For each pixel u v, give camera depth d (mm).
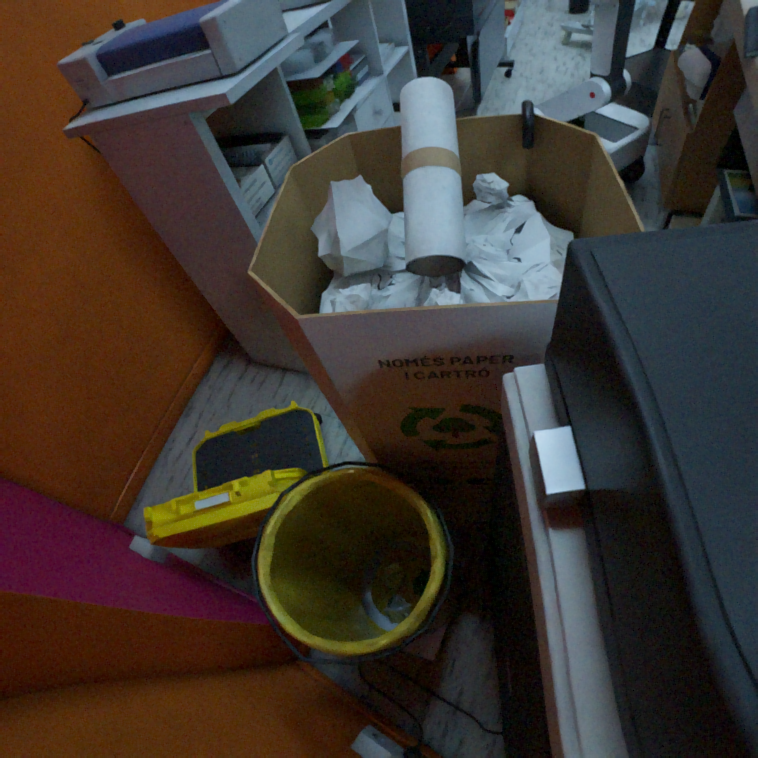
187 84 866
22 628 402
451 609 1014
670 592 154
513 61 2791
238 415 1754
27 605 405
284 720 751
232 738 584
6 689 395
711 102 1266
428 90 573
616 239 237
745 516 144
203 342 1882
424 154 558
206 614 774
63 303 1227
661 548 162
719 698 122
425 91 573
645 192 1952
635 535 192
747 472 153
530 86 2779
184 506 1054
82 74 891
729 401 170
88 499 1433
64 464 1322
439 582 628
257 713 715
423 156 559
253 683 841
